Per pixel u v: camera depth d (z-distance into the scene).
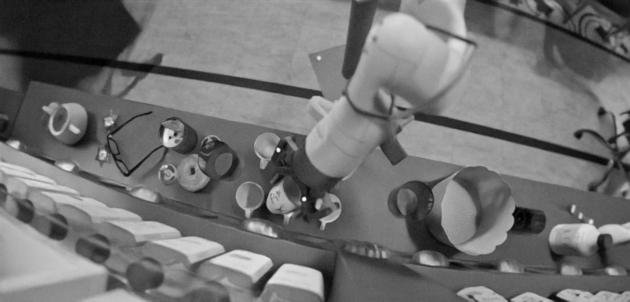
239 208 0.667
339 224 0.658
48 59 1.693
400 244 0.644
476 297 0.342
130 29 1.729
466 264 0.554
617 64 1.682
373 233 0.652
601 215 0.645
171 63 1.644
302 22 1.709
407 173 0.689
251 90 1.589
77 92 0.755
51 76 1.649
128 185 0.662
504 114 1.552
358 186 0.681
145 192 0.539
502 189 0.577
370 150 0.324
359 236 0.650
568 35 1.733
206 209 0.666
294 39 1.676
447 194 0.670
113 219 0.351
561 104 1.575
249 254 0.398
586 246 0.506
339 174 0.358
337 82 1.586
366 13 1.030
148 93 1.592
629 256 0.604
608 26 1.789
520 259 0.625
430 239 0.646
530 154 1.487
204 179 0.655
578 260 0.614
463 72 0.229
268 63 1.633
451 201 0.666
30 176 0.379
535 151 1.491
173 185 0.680
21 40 1.767
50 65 1.676
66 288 0.136
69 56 1.690
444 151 1.495
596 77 1.640
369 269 0.290
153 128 0.720
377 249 0.418
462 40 0.241
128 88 1.604
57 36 1.750
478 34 1.701
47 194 0.316
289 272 0.353
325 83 1.584
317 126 0.353
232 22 1.717
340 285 0.287
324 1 1.755
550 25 1.750
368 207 0.668
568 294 0.357
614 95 1.603
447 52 0.235
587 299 0.317
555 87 1.608
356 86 0.272
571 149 1.493
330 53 1.635
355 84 0.275
